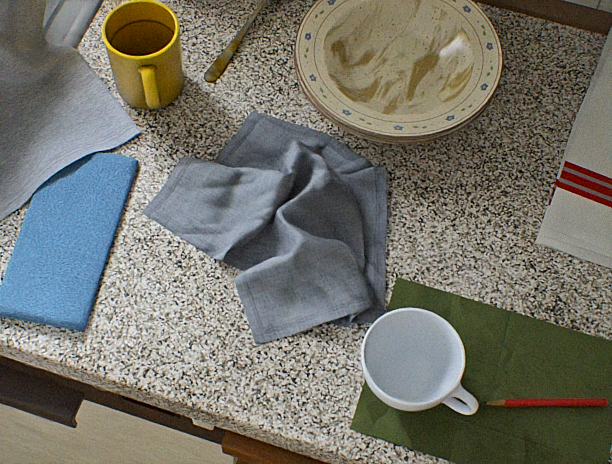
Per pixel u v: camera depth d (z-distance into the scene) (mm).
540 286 1008
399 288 1003
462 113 1050
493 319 988
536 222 1044
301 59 1081
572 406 945
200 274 1008
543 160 1082
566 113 1113
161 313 986
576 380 958
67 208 1031
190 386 950
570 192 1054
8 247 1019
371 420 935
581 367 965
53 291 984
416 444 925
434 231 1037
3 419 1326
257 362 963
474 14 1117
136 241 1025
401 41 1131
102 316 984
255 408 940
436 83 1103
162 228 1033
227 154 1073
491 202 1055
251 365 961
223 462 1152
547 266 1019
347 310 972
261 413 938
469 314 990
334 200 1019
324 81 1071
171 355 965
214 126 1097
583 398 944
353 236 1022
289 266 980
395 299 997
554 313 993
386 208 1040
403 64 1115
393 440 926
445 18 1122
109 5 1179
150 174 1065
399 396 939
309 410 940
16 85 1082
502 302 998
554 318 991
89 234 1017
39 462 1488
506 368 963
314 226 1016
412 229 1038
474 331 981
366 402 944
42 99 1103
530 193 1061
